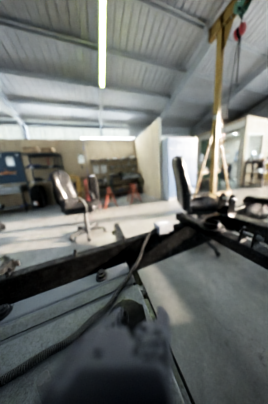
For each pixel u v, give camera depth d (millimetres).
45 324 348
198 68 3467
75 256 591
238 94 5260
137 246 702
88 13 2342
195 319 797
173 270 1196
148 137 4385
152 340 66
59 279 566
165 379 52
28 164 4441
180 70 3713
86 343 72
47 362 268
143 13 2477
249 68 4148
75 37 2623
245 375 570
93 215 3114
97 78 3543
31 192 3991
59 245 1852
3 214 4152
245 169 4777
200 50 3337
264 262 426
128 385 51
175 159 1316
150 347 64
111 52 2956
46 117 4527
